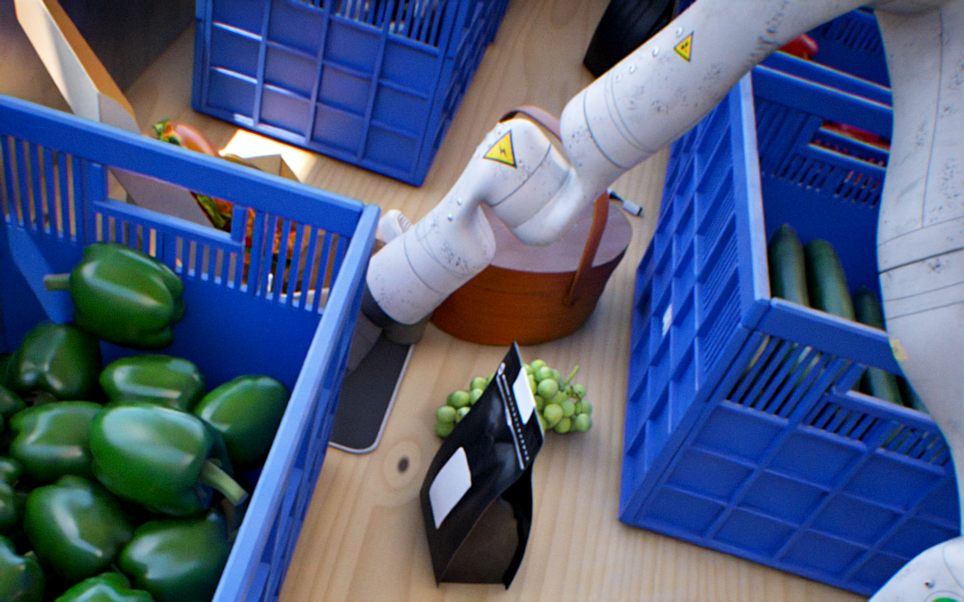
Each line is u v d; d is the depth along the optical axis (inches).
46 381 30.80
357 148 52.83
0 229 33.07
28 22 35.79
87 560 27.17
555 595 37.69
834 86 44.97
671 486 38.48
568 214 30.60
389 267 34.62
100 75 41.09
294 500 29.86
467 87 60.83
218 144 52.17
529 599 37.30
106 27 48.52
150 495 26.99
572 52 68.82
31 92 43.33
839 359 32.44
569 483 41.70
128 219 31.73
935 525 37.55
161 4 54.29
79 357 31.50
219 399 31.38
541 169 30.37
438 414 40.57
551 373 40.42
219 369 36.09
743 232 35.01
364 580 36.21
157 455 26.37
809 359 33.06
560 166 30.74
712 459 37.36
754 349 33.21
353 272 27.74
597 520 40.68
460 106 60.45
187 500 27.11
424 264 33.77
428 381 43.87
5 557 26.04
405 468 40.21
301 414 23.78
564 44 69.38
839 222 47.60
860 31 61.08
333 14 47.65
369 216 29.64
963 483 25.61
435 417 42.50
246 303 33.49
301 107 51.90
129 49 52.06
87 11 46.02
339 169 53.14
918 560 24.66
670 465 37.53
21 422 29.31
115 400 31.41
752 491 38.18
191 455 26.44
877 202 46.54
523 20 70.46
